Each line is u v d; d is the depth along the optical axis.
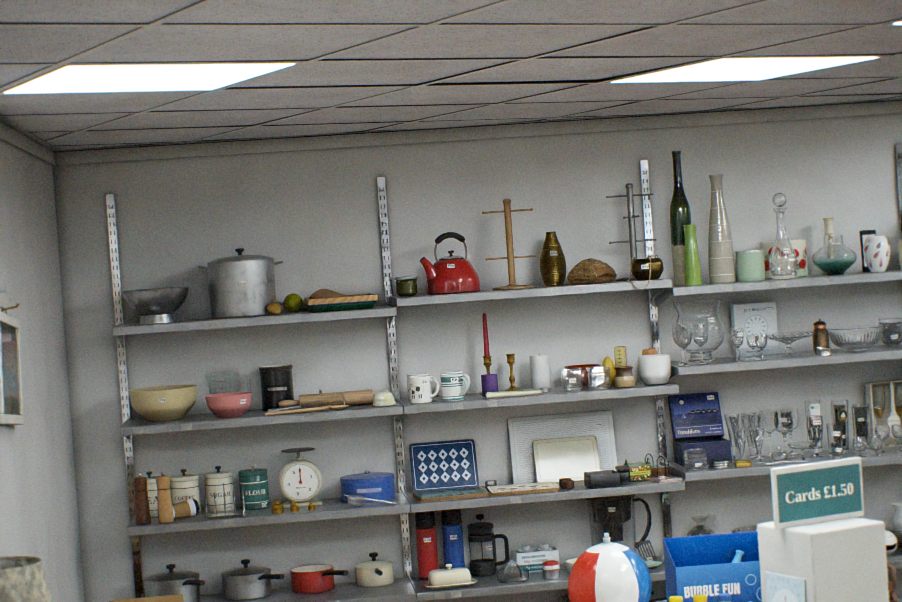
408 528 6.917
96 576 6.814
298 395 6.877
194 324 6.473
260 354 6.860
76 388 6.792
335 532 6.903
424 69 4.741
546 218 6.961
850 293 7.090
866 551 3.008
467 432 6.947
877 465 6.743
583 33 4.194
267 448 6.870
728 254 6.788
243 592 6.660
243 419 6.498
